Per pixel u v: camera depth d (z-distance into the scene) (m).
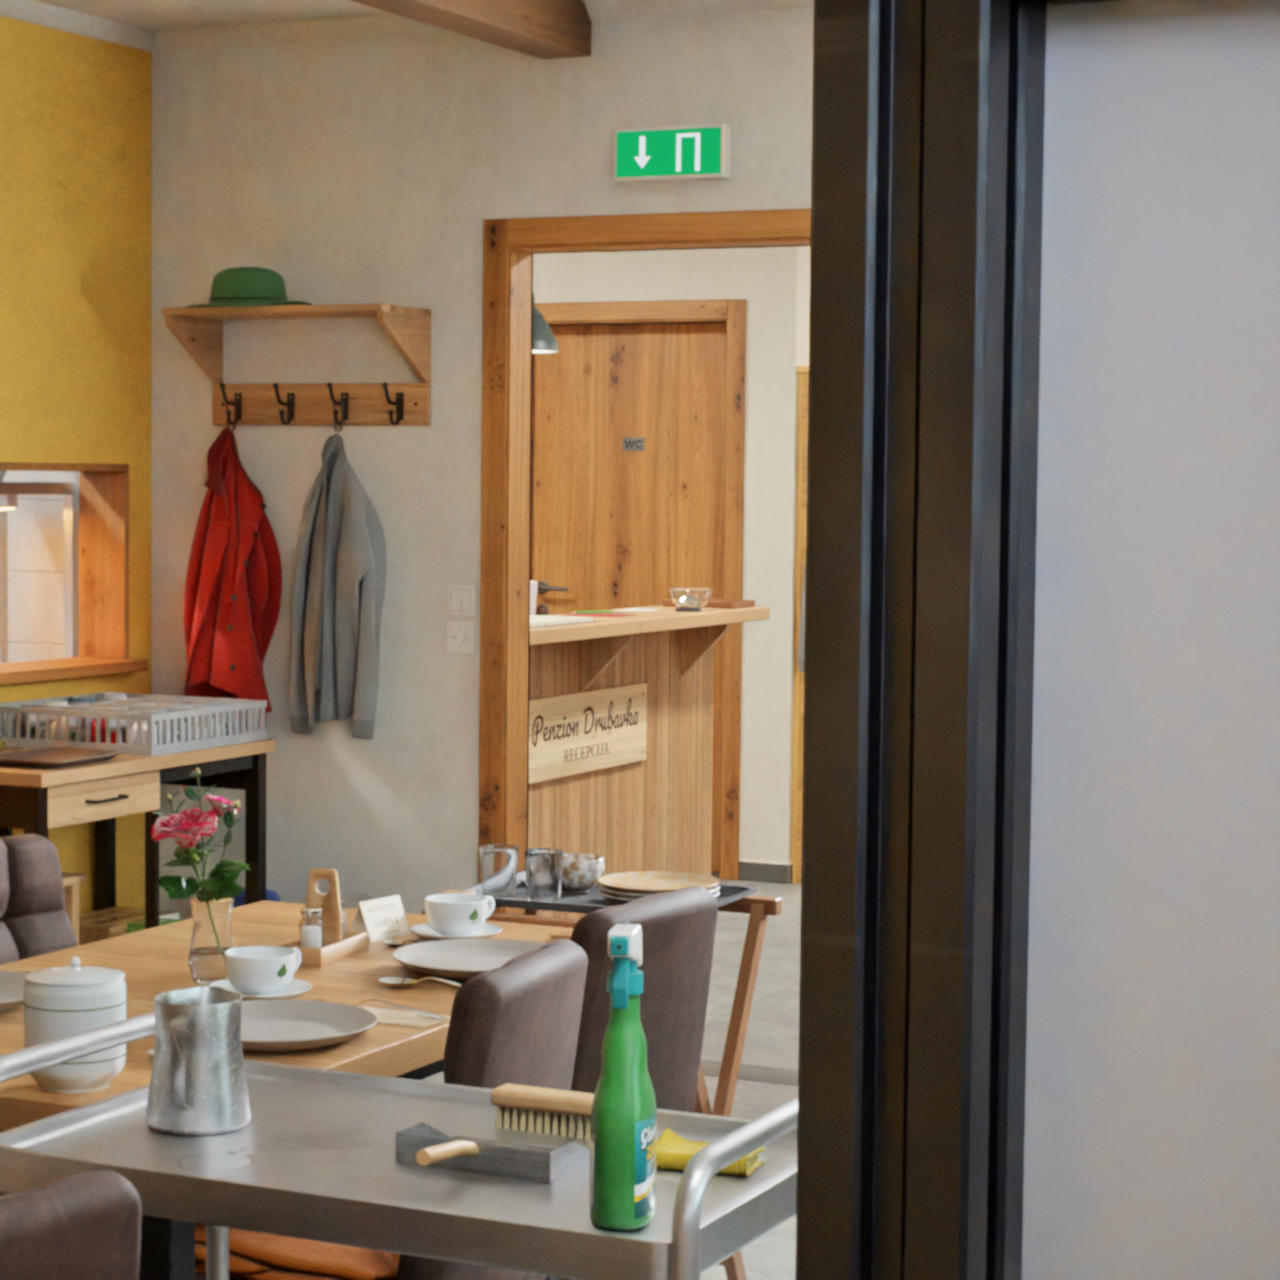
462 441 7.049
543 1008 3.435
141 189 7.376
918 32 0.590
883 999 0.604
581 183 6.867
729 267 10.044
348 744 7.240
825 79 0.590
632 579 10.398
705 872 9.061
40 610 7.647
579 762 8.156
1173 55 0.597
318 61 7.175
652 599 10.367
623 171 6.771
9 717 6.778
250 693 7.231
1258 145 0.589
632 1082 2.468
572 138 6.872
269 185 7.258
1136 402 0.604
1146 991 0.610
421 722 7.142
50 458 7.065
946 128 0.578
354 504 7.096
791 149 6.623
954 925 0.587
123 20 7.156
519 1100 2.837
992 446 0.586
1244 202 0.591
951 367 0.581
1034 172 0.604
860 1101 0.600
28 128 6.935
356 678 7.100
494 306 6.972
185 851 3.924
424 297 7.075
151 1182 2.601
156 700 7.177
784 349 9.968
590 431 10.443
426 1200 2.564
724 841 10.150
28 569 7.658
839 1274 0.602
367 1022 3.600
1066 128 0.608
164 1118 2.805
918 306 0.584
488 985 3.303
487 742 7.043
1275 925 0.596
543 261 10.368
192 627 7.271
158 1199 2.599
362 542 7.068
